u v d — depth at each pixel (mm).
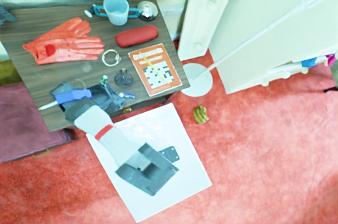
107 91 621
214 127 1595
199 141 1541
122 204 1294
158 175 477
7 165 1029
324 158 2095
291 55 946
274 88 1842
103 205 1241
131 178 425
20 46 627
